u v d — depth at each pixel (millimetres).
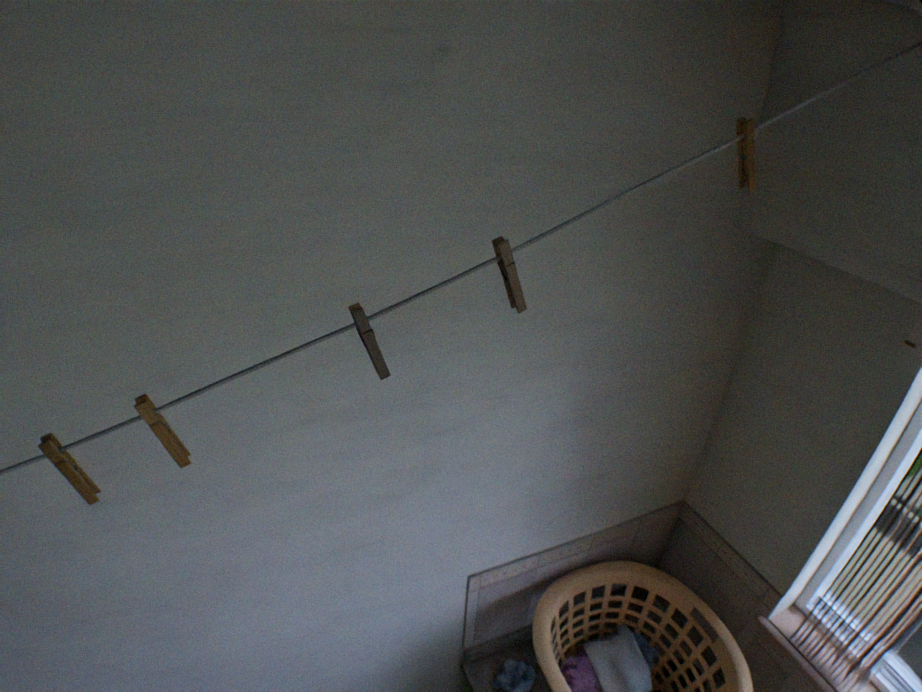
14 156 451
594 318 869
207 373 651
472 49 577
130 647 837
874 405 829
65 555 696
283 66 513
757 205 833
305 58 517
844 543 1001
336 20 509
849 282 839
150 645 853
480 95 608
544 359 871
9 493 616
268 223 589
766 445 1062
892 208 629
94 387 599
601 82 658
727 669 1041
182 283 584
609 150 716
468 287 740
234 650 944
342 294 669
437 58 568
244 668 985
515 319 803
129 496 692
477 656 1284
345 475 828
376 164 603
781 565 1060
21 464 367
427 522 967
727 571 1204
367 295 684
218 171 540
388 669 1191
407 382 783
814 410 944
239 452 728
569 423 983
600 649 1225
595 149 706
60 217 497
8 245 487
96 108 463
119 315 572
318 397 734
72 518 672
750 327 1056
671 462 1206
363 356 729
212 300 607
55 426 602
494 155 654
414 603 1087
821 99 688
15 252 493
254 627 931
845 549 1000
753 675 1153
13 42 400
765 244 950
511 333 814
